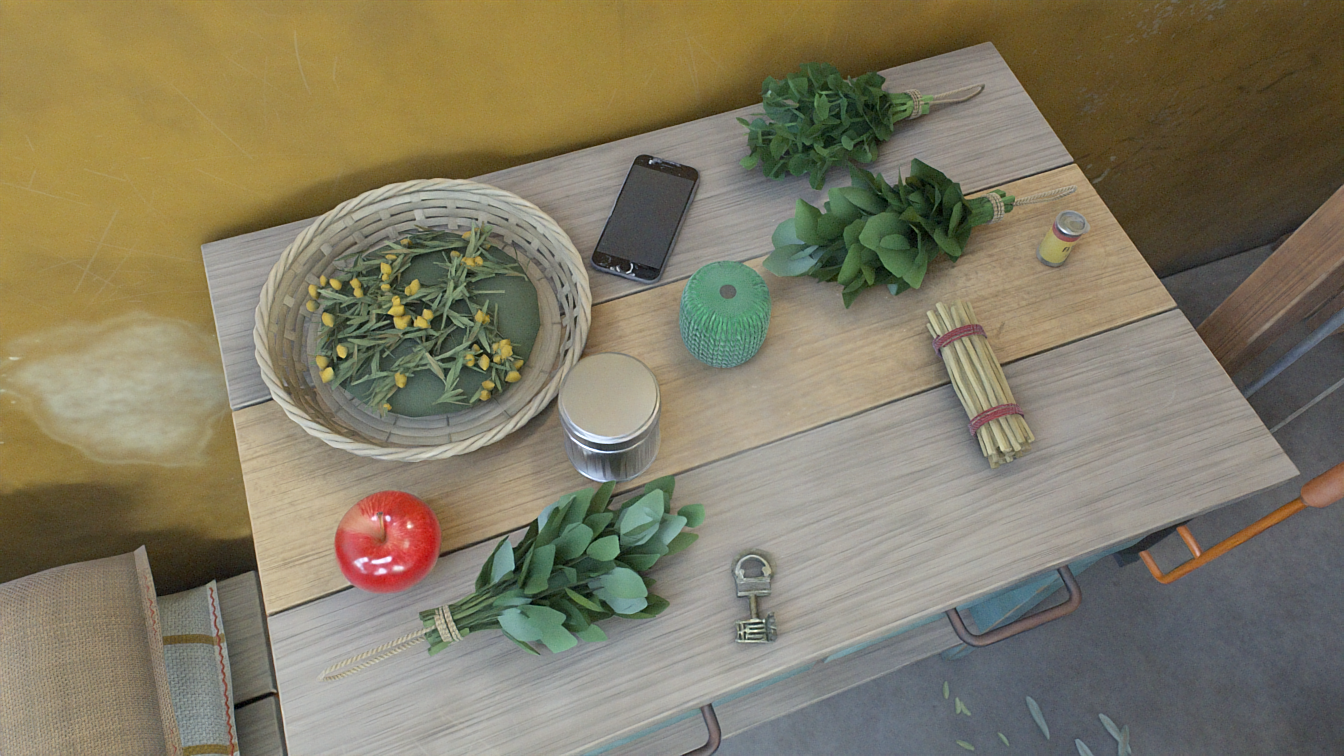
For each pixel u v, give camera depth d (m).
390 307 0.779
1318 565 1.615
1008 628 0.819
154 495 1.213
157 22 0.688
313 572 0.727
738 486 0.774
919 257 0.805
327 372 0.758
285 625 0.709
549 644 0.670
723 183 0.917
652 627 0.719
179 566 1.400
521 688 0.695
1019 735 1.465
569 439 0.732
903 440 0.800
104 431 1.066
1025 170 0.941
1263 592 1.588
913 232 0.810
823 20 0.924
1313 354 1.804
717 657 0.711
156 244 0.861
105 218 0.818
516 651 0.707
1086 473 0.794
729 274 0.780
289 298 0.811
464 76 0.822
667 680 0.702
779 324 0.847
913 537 0.761
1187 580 1.591
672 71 0.907
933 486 0.782
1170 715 1.491
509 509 0.756
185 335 0.978
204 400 1.082
